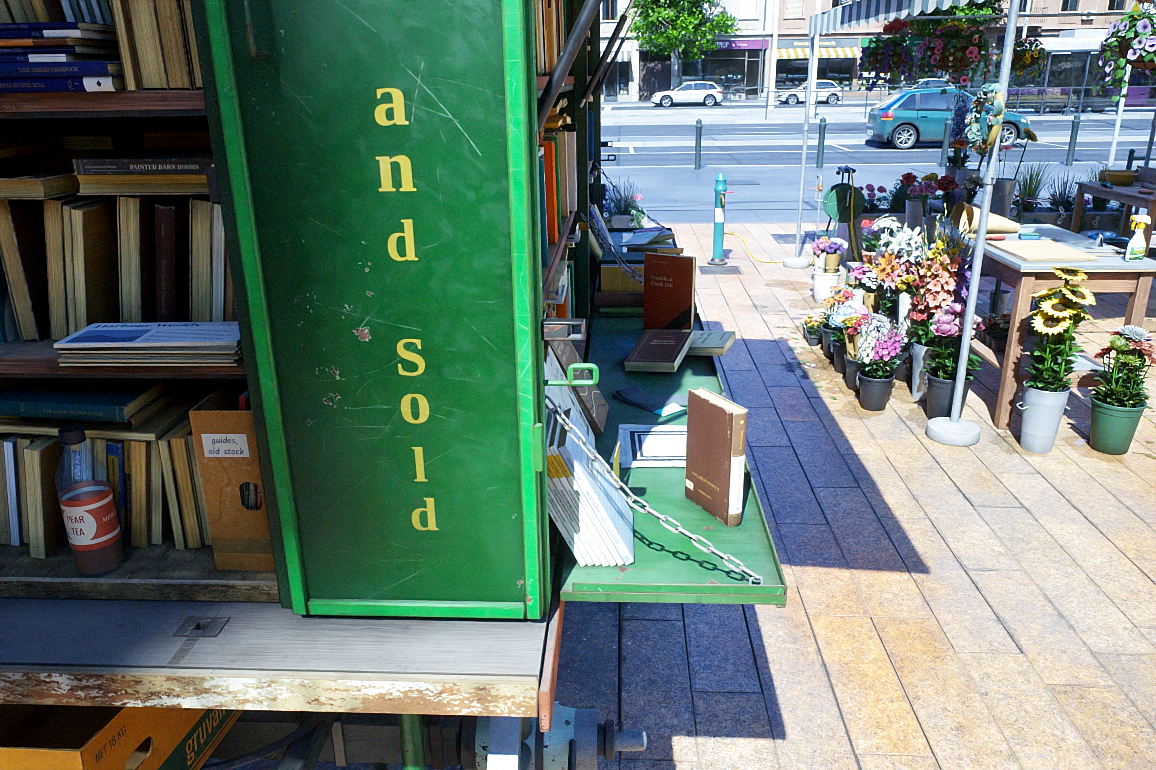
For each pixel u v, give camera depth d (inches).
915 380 193.47
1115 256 170.94
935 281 183.35
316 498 43.65
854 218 317.12
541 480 43.73
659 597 47.69
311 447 42.70
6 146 47.22
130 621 46.39
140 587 47.80
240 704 42.65
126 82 40.25
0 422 48.69
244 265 39.36
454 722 71.22
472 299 39.70
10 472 49.66
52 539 50.30
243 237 38.92
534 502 42.67
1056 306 157.45
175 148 50.64
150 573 48.34
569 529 49.57
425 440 42.24
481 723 71.68
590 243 123.19
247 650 43.88
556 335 41.38
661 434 68.25
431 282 39.53
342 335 40.63
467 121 37.04
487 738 70.94
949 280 183.29
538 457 41.67
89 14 44.68
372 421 42.05
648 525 54.82
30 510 48.83
